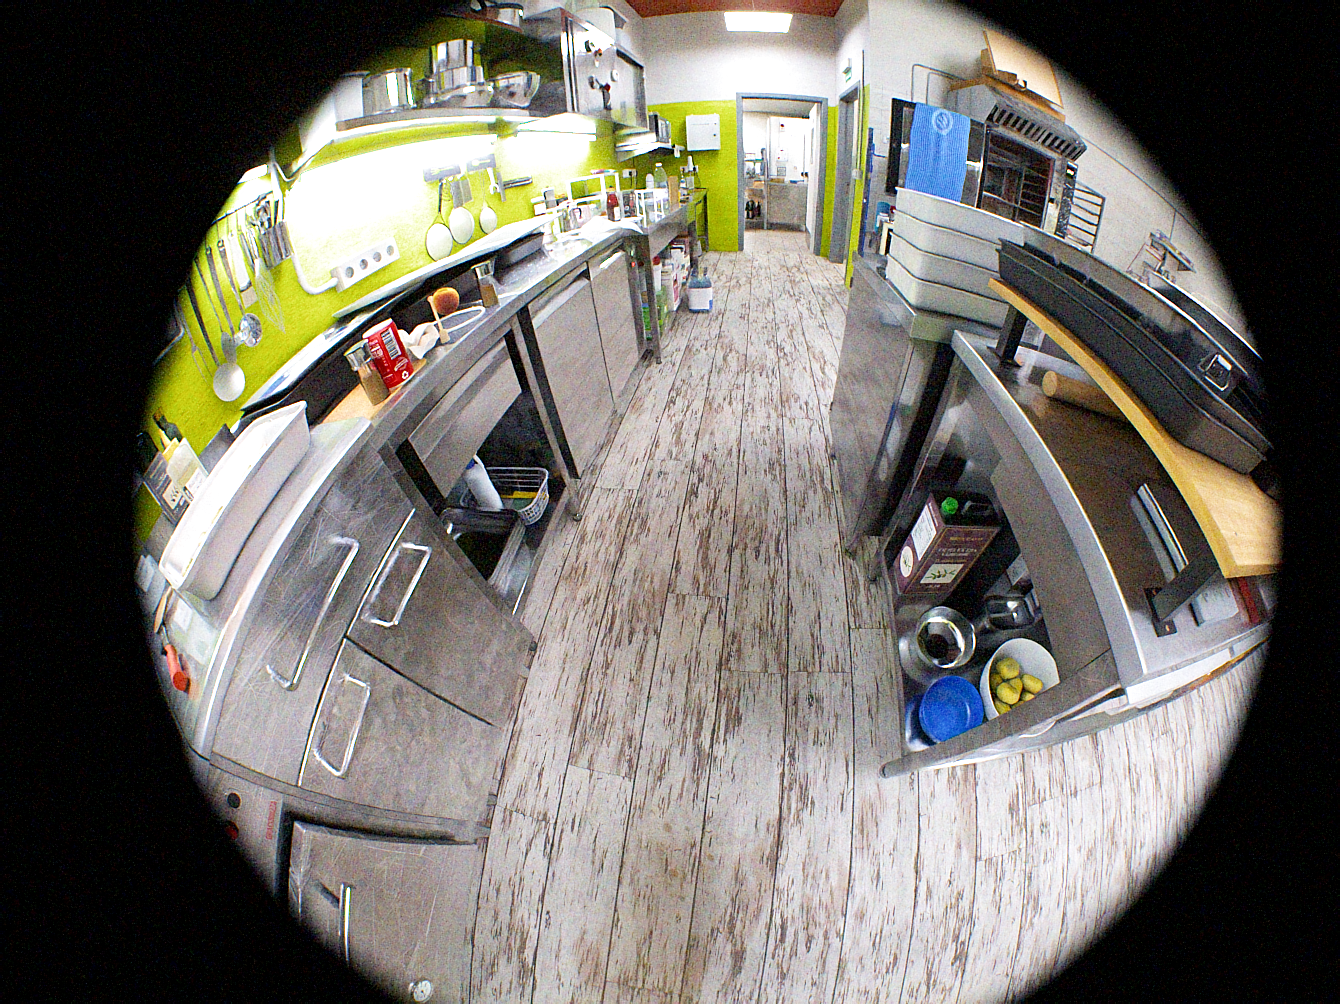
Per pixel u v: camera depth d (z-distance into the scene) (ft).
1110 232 5.606
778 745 3.072
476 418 2.597
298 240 1.582
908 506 3.118
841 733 3.094
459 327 2.338
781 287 10.471
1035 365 1.825
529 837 2.486
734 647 3.704
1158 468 1.226
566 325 3.741
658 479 5.215
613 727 3.212
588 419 4.667
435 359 2.023
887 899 2.025
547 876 2.260
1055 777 2.378
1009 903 1.651
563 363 3.818
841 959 1.692
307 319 2.067
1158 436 0.687
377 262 2.582
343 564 1.225
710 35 6.604
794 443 5.613
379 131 1.530
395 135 1.867
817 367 7.098
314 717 1.023
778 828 2.588
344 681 1.247
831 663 3.540
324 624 1.176
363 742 1.281
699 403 6.339
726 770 2.950
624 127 5.800
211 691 0.481
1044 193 4.684
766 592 4.083
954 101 4.432
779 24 5.030
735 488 5.062
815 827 2.565
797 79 7.880
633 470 5.349
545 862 2.347
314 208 1.572
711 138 10.000
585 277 4.044
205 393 1.139
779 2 4.696
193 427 1.077
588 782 2.871
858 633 3.721
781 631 3.790
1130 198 4.218
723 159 10.960
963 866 2.071
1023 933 1.343
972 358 1.887
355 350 1.418
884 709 3.194
